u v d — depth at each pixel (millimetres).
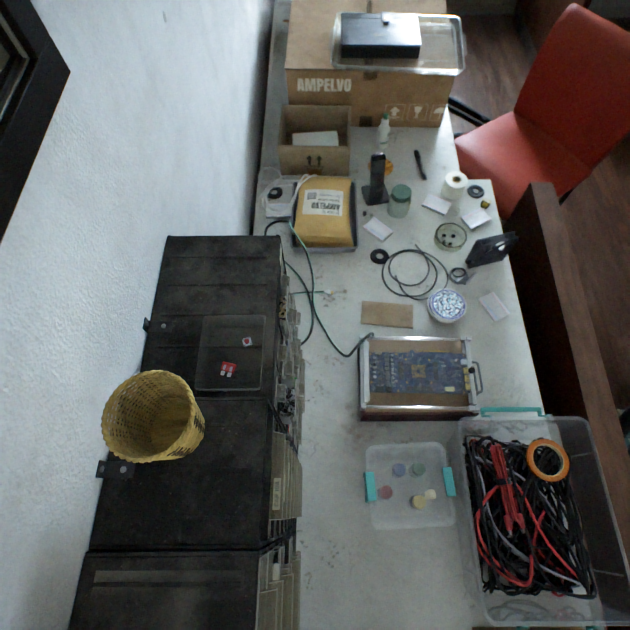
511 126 1947
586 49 1649
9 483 338
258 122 1599
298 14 1518
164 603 420
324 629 895
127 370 539
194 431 439
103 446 480
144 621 413
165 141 670
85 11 448
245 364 574
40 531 374
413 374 1023
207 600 421
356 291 1254
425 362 1036
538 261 1310
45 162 383
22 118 315
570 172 1823
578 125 1798
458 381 1014
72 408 422
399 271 1284
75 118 429
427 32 1466
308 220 1270
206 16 905
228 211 1100
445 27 1478
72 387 422
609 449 1004
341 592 924
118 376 515
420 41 1363
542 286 1282
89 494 451
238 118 1232
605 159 2487
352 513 992
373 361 1029
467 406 1014
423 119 1550
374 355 1045
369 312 1219
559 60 1734
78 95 435
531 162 1845
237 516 457
